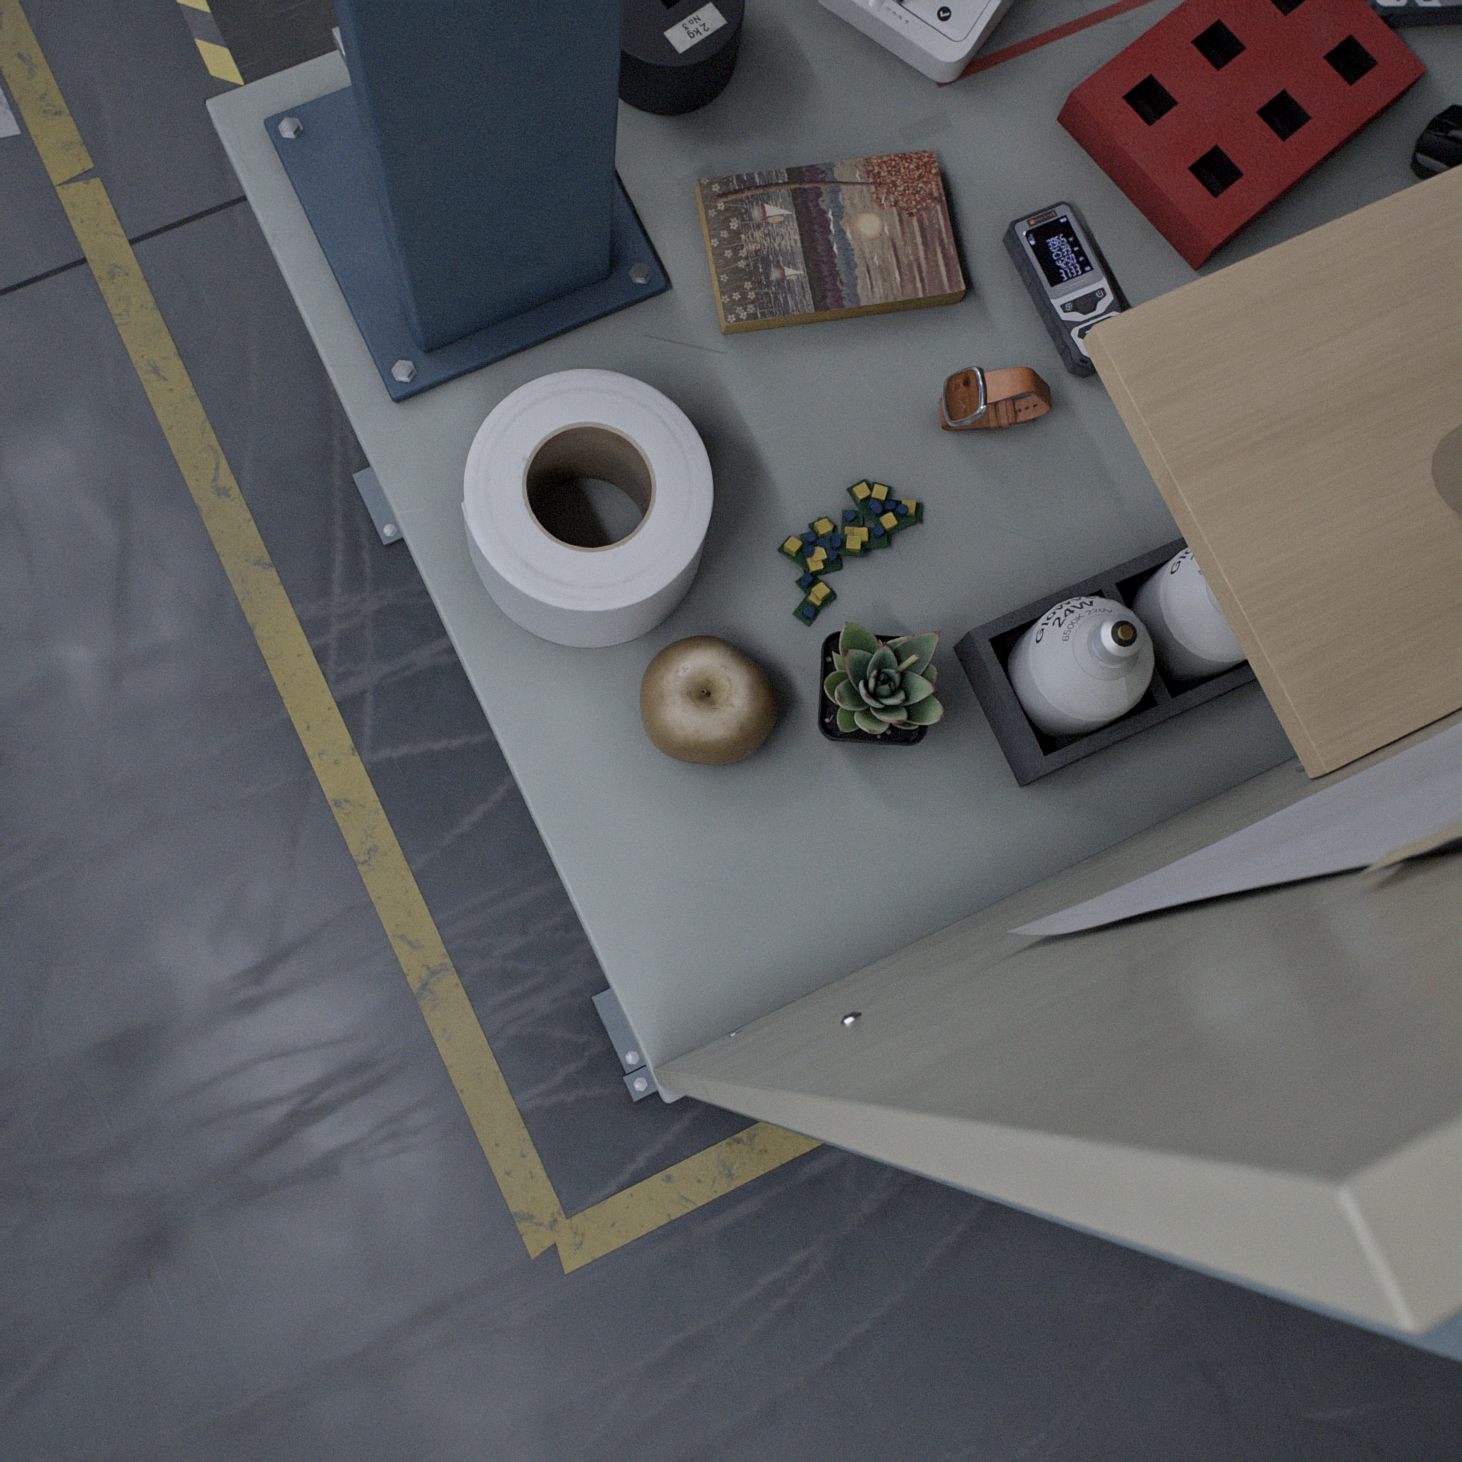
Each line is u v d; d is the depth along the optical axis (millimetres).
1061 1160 202
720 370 1234
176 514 1997
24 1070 1879
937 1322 1912
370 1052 1912
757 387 1235
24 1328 1835
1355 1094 152
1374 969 210
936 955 810
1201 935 342
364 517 2014
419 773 1969
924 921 1179
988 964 565
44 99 2069
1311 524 747
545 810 1171
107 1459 1820
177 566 1987
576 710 1184
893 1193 1932
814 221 1236
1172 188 1245
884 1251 1920
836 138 1272
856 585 1215
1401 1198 128
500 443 1102
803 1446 1878
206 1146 1881
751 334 1241
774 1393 1885
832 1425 1885
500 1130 1908
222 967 1915
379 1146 1896
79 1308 1843
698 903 1168
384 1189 1889
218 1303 1855
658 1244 1902
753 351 1239
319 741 1965
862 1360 1899
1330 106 1266
